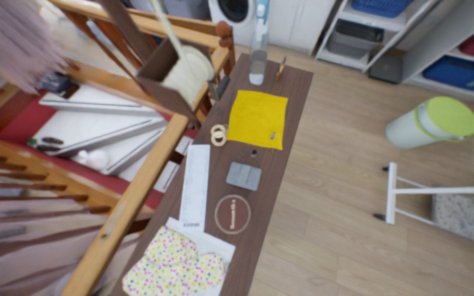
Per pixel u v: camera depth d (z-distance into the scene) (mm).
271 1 1374
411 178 1257
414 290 1003
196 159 470
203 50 277
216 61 614
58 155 1824
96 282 393
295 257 1067
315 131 1406
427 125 1074
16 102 1618
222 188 440
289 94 555
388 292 1000
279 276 1029
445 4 1287
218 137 487
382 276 1029
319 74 1641
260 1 341
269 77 583
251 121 515
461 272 1037
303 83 573
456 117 1044
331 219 1150
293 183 1243
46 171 1271
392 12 1249
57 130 1849
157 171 467
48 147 1757
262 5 337
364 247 1088
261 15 344
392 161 1307
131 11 816
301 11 1359
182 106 282
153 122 1902
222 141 477
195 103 548
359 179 1254
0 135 1598
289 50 1766
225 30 577
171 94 252
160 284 357
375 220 1148
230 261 379
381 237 1109
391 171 1159
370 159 1313
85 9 739
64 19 1649
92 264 379
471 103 1512
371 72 1566
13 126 1658
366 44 1425
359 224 1139
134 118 1907
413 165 1295
